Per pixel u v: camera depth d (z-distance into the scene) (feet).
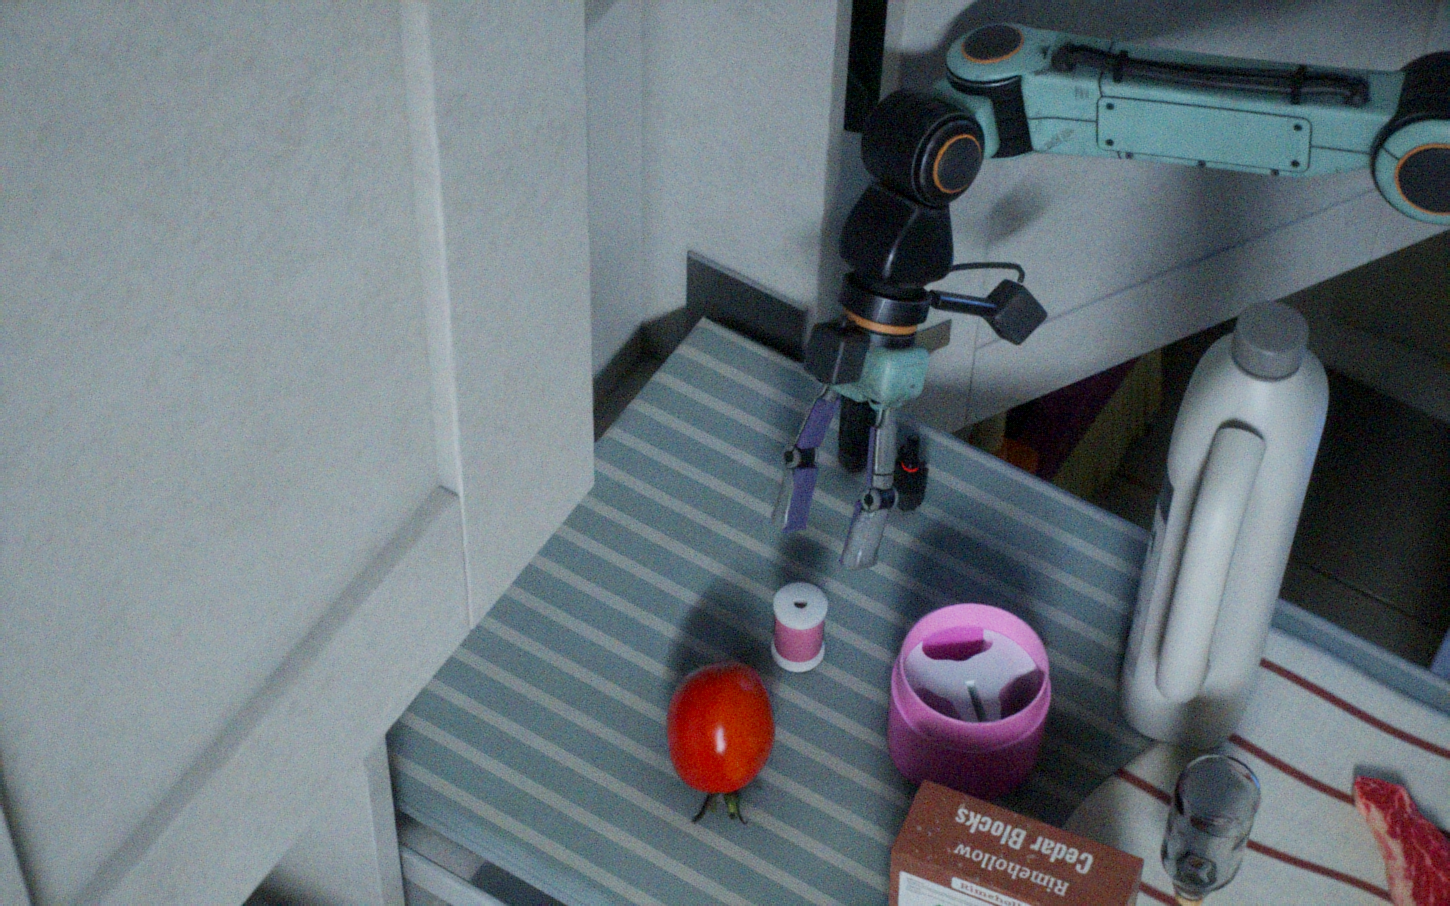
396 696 3.078
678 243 5.870
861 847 5.114
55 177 2.186
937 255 5.038
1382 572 9.216
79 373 2.331
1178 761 5.223
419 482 2.962
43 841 2.615
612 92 5.507
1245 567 4.833
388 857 5.107
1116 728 5.266
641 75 5.584
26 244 2.192
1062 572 5.468
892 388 5.056
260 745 2.848
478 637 5.364
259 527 2.708
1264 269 6.253
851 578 5.453
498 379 2.950
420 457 2.939
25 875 2.614
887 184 5.042
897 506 5.553
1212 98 4.889
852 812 5.156
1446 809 5.173
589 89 5.416
